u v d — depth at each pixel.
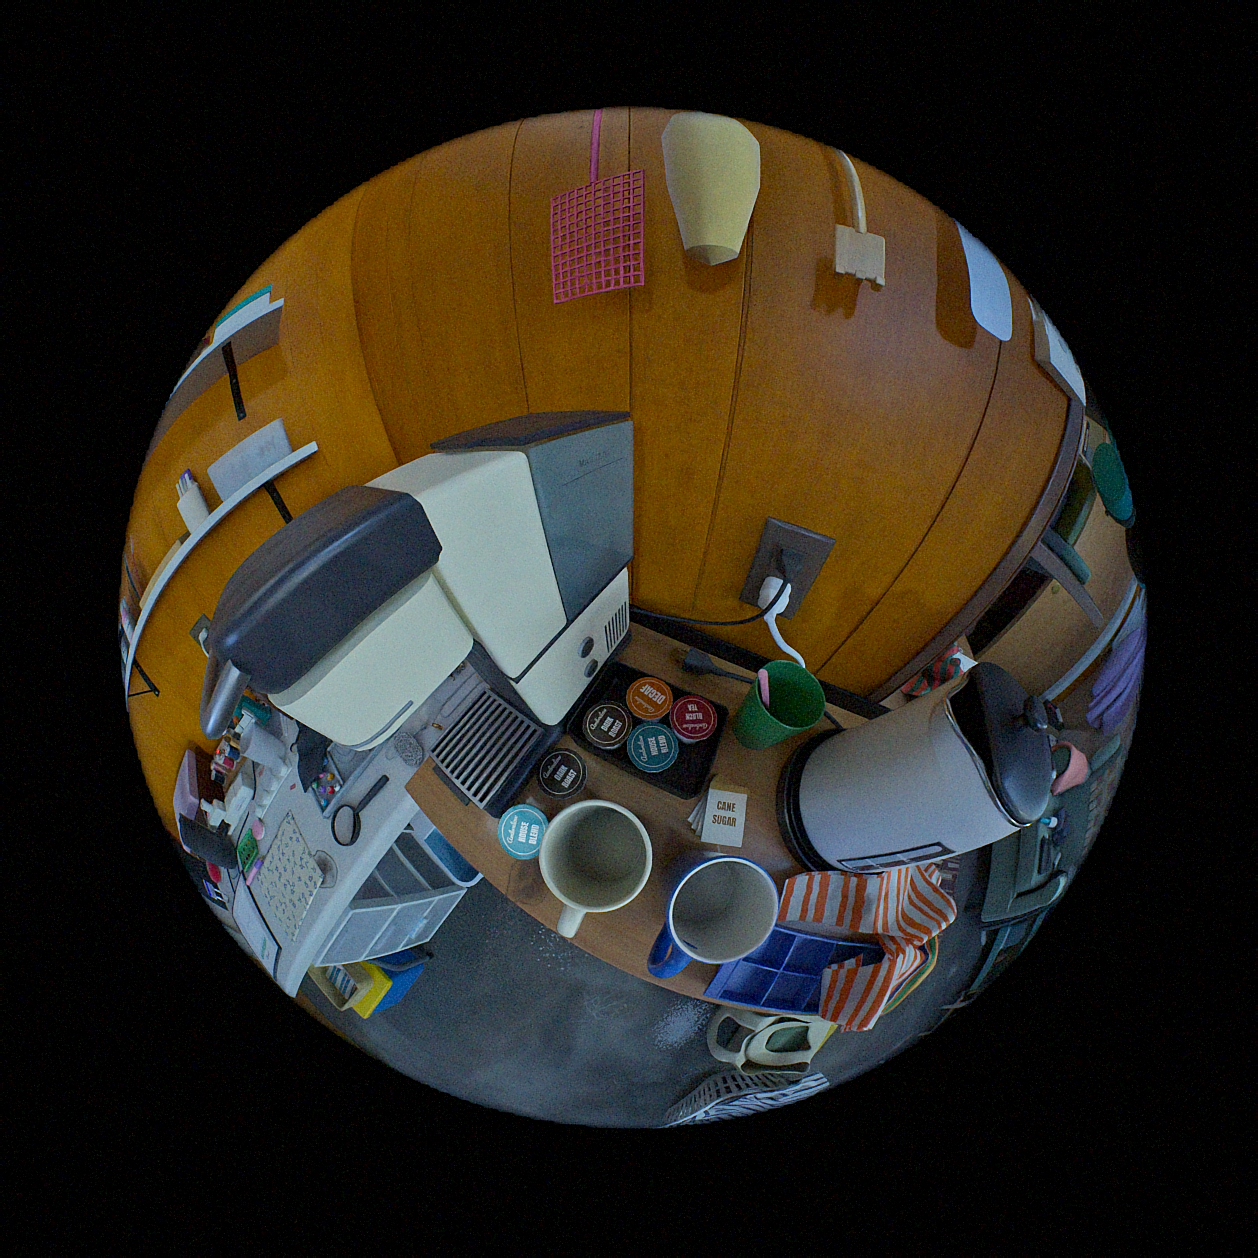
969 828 0.059
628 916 0.166
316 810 0.209
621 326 0.166
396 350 0.261
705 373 0.172
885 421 0.126
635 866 0.187
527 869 0.192
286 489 0.290
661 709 0.267
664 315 0.147
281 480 0.271
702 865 0.137
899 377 0.099
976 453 0.091
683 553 0.315
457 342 0.226
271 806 0.174
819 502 0.198
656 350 0.173
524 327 0.192
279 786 0.205
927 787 0.093
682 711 0.265
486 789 0.208
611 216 0.070
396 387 0.329
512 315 0.183
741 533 0.260
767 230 0.063
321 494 0.373
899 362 0.091
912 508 0.152
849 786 0.155
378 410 0.404
